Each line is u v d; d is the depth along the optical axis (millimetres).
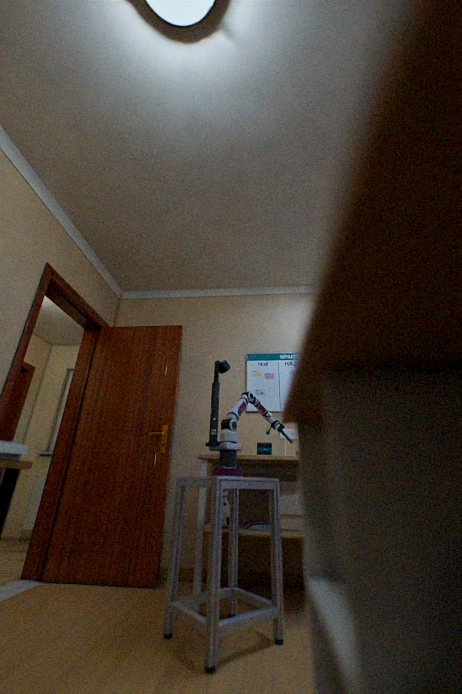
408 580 364
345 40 1448
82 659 1274
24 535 3724
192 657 1304
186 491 2551
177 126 1808
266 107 1706
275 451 2612
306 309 3149
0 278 1877
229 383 2901
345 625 500
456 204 198
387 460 418
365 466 418
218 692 1094
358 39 1444
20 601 1855
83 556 2227
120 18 1400
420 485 403
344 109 1707
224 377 2931
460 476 403
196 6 1300
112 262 2947
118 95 1673
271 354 2968
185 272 3058
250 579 2255
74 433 2654
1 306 1880
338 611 554
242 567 2300
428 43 128
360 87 1614
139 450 2497
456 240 227
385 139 162
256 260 2867
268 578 2247
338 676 671
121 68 1565
